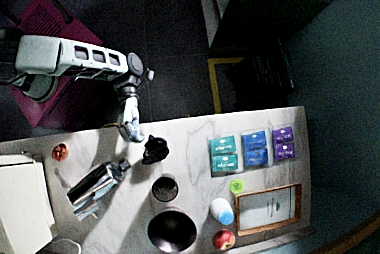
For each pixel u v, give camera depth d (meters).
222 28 1.159
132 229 0.645
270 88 1.162
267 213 0.676
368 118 0.731
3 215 0.325
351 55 0.777
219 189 0.674
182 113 1.545
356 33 0.690
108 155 0.655
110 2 1.559
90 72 0.559
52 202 0.626
